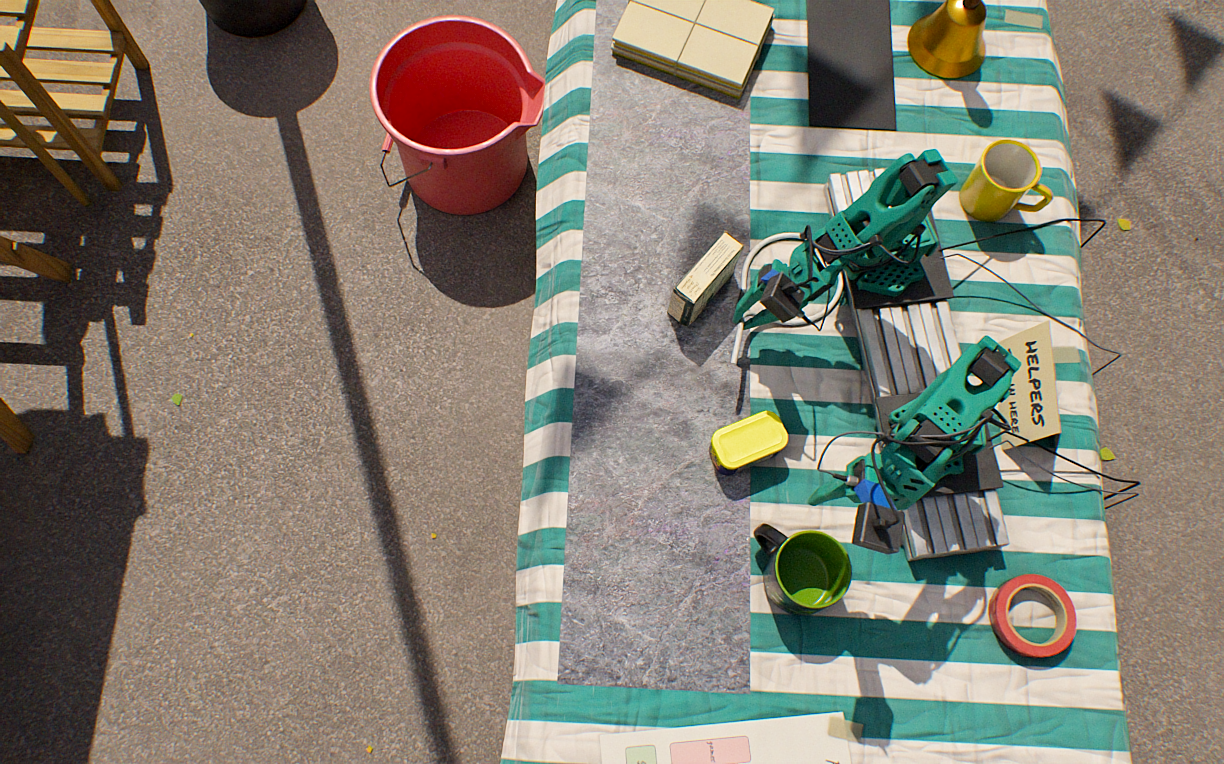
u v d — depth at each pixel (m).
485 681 1.968
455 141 2.340
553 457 1.353
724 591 1.297
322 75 2.398
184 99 2.370
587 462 1.347
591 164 1.490
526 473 1.407
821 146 1.508
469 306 2.217
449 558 2.043
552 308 1.442
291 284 2.226
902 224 1.225
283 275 2.233
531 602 1.318
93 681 1.955
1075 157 2.365
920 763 1.236
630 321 1.412
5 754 1.910
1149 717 1.970
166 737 1.925
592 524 1.321
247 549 2.041
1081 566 1.316
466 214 2.274
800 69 1.550
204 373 2.157
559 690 1.255
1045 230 1.470
